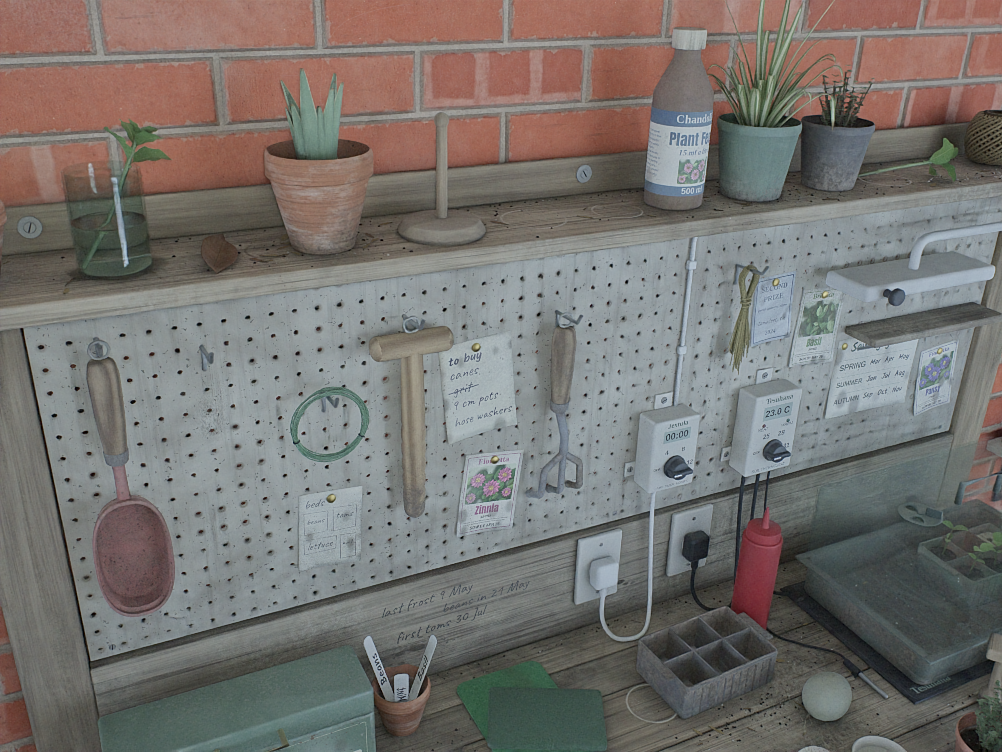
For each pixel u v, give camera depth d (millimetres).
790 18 1219
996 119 1332
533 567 1334
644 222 1067
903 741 1237
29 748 1152
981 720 1123
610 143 1175
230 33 937
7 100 876
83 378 967
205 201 973
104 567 1045
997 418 1776
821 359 1437
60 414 971
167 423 1026
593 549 1358
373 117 1036
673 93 1059
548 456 1280
